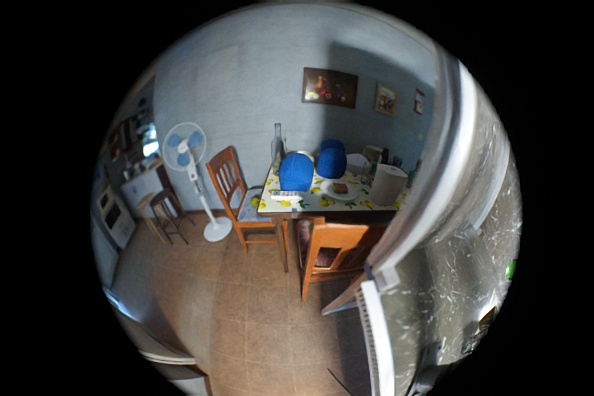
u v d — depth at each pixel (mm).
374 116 929
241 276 1006
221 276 971
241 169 1218
